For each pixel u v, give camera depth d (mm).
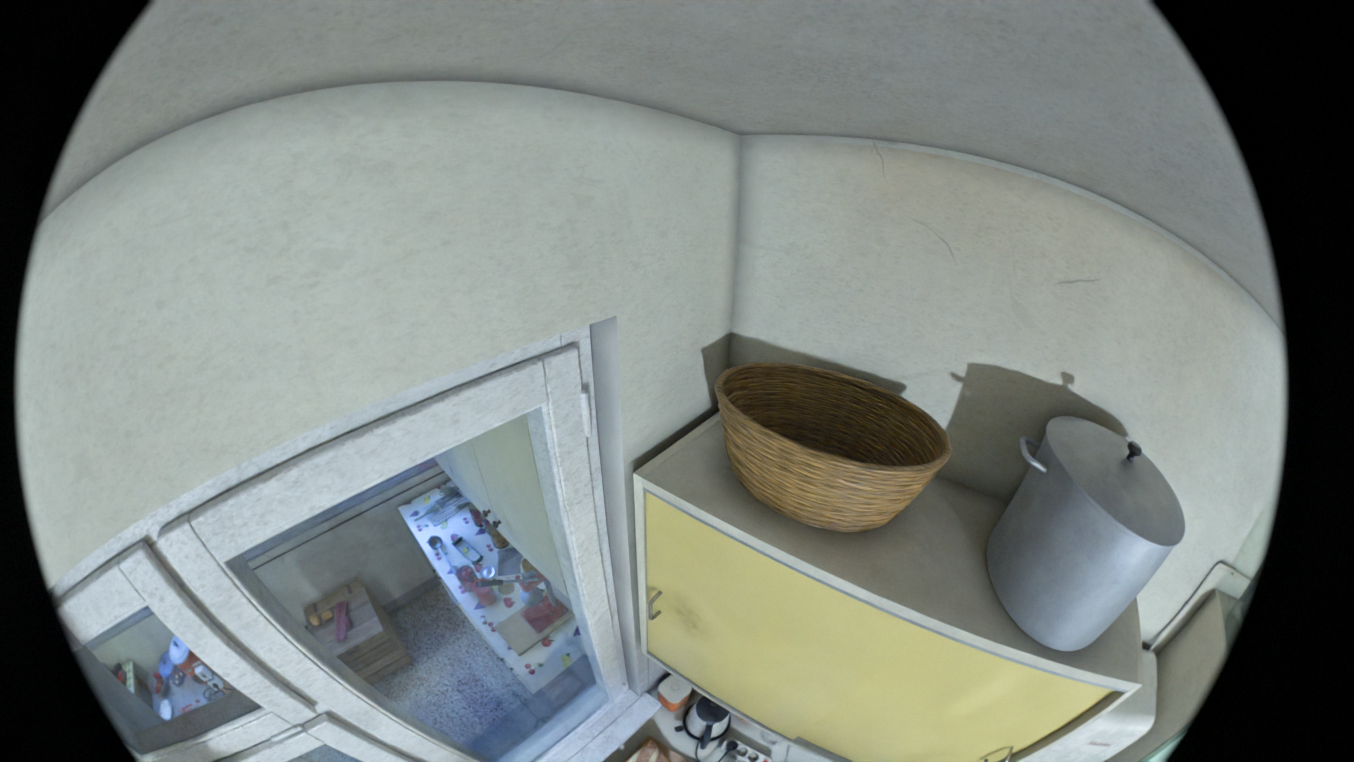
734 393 602
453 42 162
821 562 416
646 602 742
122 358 84
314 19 73
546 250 376
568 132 340
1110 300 259
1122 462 205
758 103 355
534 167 330
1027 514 300
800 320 630
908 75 185
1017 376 405
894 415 518
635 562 730
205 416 159
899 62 168
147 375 108
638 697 1108
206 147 100
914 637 360
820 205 530
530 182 333
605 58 235
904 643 356
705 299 630
